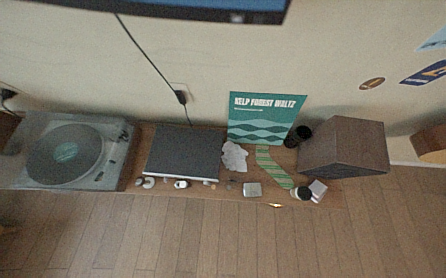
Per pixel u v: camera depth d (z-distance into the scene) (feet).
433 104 1.986
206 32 1.248
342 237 4.010
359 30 1.187
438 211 4.259
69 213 4.164
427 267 3.858
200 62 1.529
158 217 4.124
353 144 1.727
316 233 4.028
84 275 3.732
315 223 4.105
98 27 1.300
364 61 1.429
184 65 1.581
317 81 1.677
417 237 4.051
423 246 3.992
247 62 1.490
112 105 2.488
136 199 4.275
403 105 2.020
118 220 4.102
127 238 3.965
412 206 4.286
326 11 1.079
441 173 4.589
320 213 4.188
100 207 4.208
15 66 1.857
